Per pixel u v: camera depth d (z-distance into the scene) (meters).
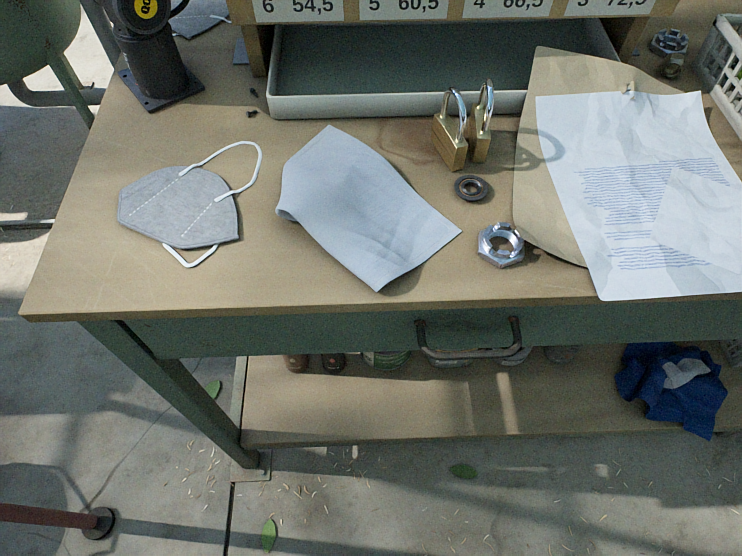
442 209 0.536
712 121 0.612
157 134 0.599
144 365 0.635
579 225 0.522
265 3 0.535
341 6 0.541
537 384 1.096
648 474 1.202
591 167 0.568
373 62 0.661
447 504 1.166
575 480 1.194
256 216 0.531
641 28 0.619
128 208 0.528
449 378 1.104
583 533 1.133
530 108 0.591
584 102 0.591
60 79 1.478
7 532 1.134
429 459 1.221
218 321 0.547
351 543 1.122
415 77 0.644
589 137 0.588
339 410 1.065
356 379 1.102
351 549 1.116
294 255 0.503
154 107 0.617
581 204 0.538
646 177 0.559
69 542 1.123
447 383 1.097
